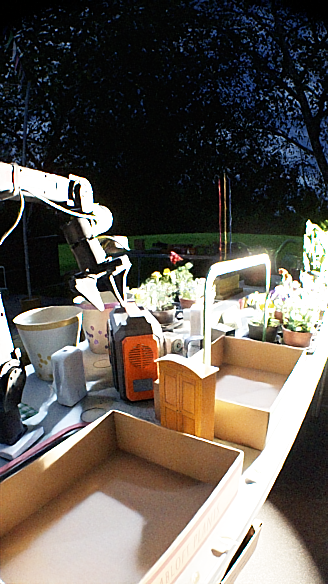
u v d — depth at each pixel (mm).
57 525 354
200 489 423
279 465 491
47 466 388
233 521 370
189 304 1170
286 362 743
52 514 371
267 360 768
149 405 653
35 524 351
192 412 463
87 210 581
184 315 957
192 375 442
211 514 330
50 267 7696
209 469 425
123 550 325
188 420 474
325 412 1863
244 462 480
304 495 1246
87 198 574
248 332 929
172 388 478
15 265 6791
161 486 431
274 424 526
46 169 7616
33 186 457
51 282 7224
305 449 1548
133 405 653
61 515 371
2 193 415
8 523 335
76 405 652
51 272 7756
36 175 455
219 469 416
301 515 1140
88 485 429
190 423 472
